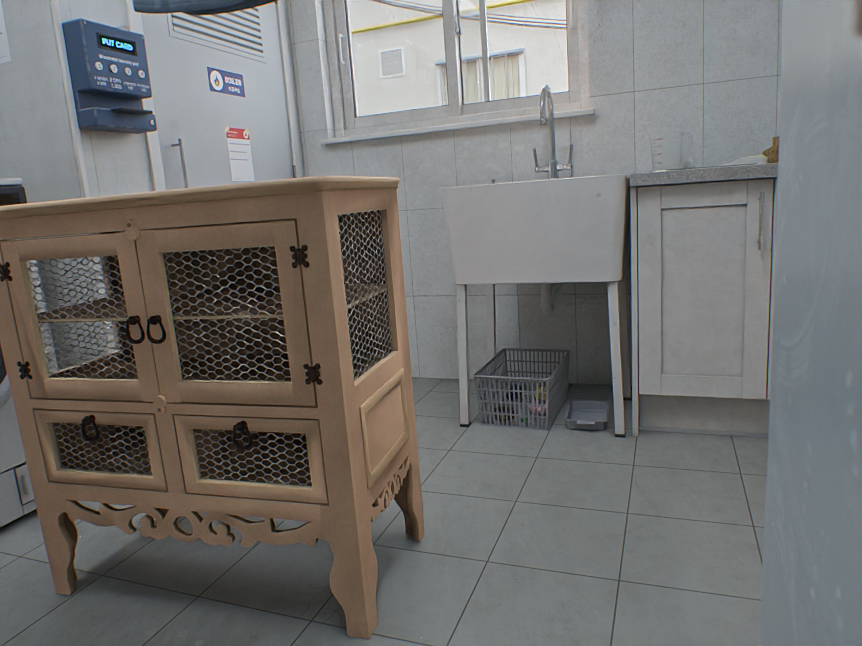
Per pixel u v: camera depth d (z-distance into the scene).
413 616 1.280
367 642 1.213
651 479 1.794
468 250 2.139
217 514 1.257
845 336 0.295
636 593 1.298
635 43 2.356
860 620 0.266
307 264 1.083
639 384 2.066
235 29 2.485
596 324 2.634
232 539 1.263
